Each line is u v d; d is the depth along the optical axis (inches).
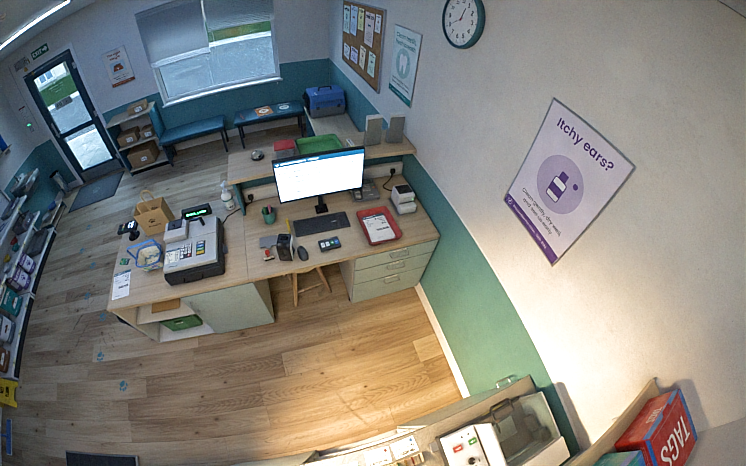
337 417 67.74
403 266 72.65
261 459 59.34
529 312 42.15
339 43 106.94
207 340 79.25
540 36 25.27
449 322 73.22
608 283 25.84
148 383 68.43
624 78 16.94
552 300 36.47
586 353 29.84
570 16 19.51
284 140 64.83
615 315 24.88
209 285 58.18
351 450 47.73
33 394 55.09
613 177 22.52
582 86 22.80
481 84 40.41
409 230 68.91
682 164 13.57
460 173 54.77
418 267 78.77
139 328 64.40
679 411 11.09
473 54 39.21
